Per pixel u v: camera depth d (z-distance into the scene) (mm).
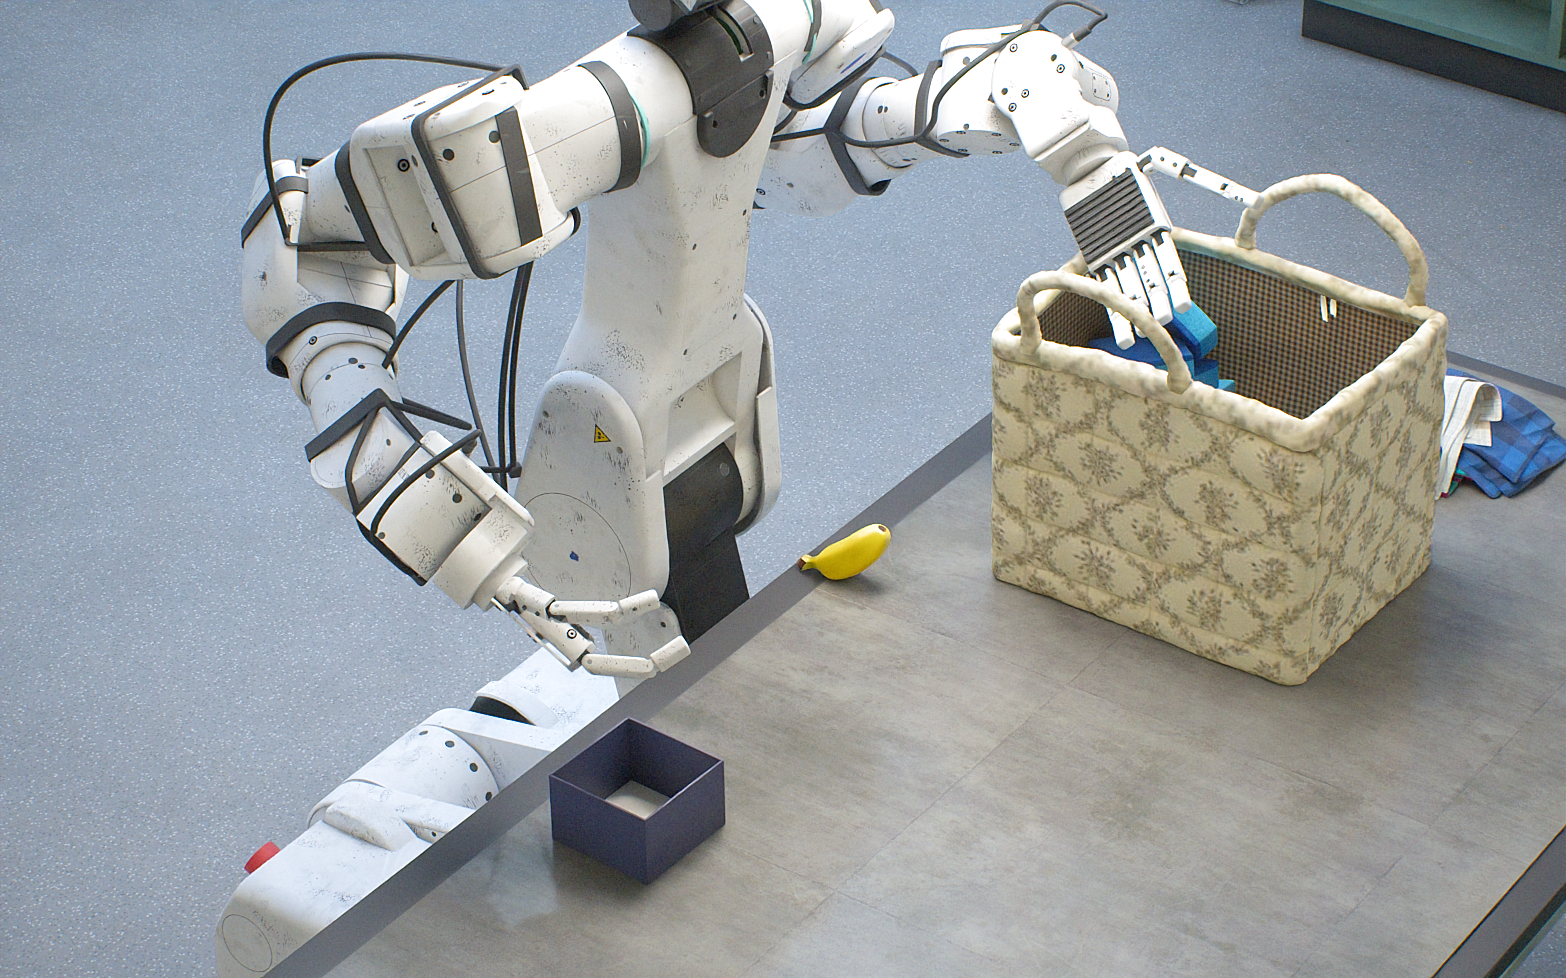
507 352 3139
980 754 3051
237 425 4981
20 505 4816
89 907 4105
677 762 2975
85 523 4777
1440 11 5799
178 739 4372
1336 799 2993
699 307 3150
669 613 3303
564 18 6066
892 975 2812
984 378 5065
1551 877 2908
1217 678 3139
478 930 2863
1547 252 5352
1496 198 5495
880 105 3351
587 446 3180
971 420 4971
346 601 4617
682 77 2989
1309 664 3133
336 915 3490
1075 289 3019
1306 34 5969
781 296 5266
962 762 3042
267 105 5805
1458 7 5811
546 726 3738
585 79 2937
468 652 4519
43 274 5345
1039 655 3171
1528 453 3400
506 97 2887
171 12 6103
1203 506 3082
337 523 4770
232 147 5683
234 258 5380
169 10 6110
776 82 3102
